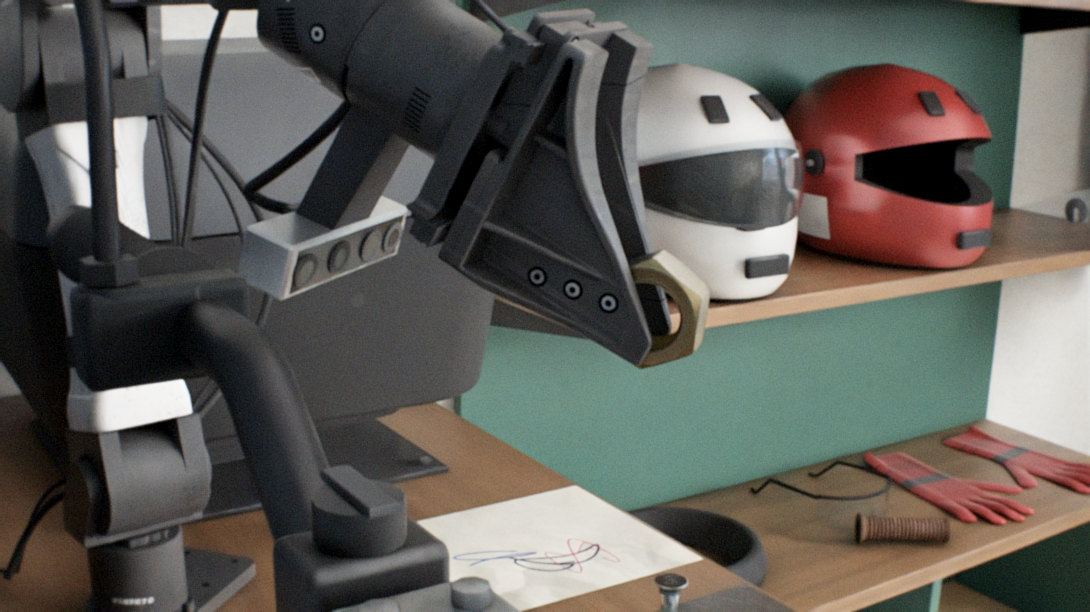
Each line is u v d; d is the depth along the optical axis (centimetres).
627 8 156.3
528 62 44.8
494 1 139.8
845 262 159.4
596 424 169.4
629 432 172.9
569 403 166.1
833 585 154.6
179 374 40.9
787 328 184.6
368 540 30.9
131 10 74.9
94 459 73.6
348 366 96.7
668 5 159.5
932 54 188.1
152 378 40.4
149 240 48.0
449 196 49.8
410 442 115.0
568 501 103.7
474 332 102.5
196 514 80.4
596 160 47.0
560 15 46.6
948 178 167.1
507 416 161.3
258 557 92.3
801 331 186.4
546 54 45.4
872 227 154.5
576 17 47.9
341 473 32.4
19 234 83.5
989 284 208.6
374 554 31.0
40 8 72.2
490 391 158.9
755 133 133.6
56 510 99.2
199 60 88.5
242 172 87.3
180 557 79.9
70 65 71.5
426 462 109.3
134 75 73.9
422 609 29.5
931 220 151.6
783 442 190.0
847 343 192.5
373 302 95.8
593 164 46.7
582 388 166.7
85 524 74.7
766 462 189.0
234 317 38.6
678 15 160.7
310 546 31.6
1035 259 164.8
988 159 201.0
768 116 136.0
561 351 163.4
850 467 193.9
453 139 46.6
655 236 135.0
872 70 158.2
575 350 164.6
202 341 38.1
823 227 159.9
